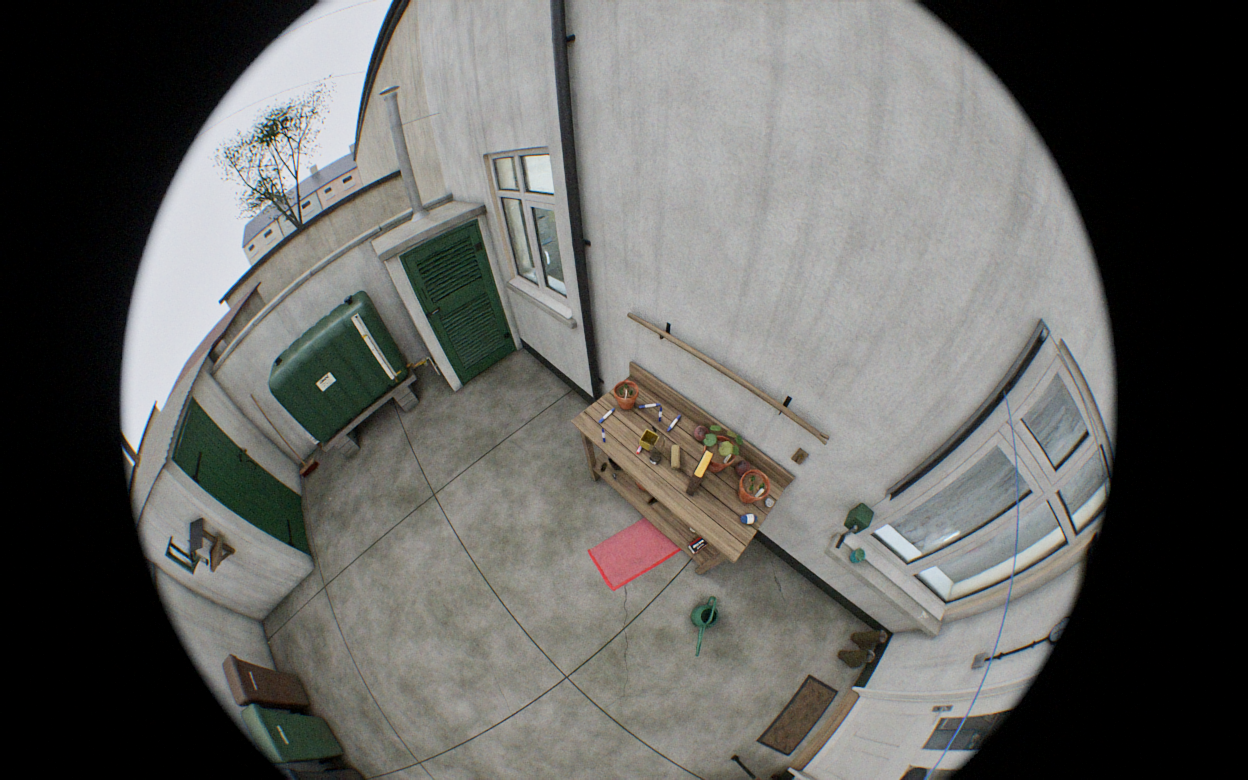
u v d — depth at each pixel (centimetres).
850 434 106.2
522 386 325.6
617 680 154.5
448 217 210.7
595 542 222.0
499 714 131.0
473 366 326.7
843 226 66.6
